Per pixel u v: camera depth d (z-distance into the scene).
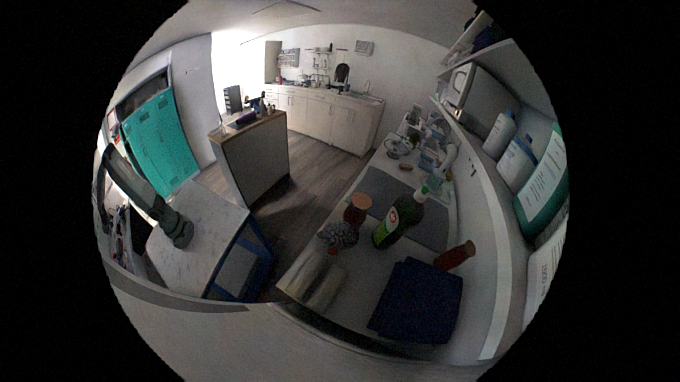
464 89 0.311
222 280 0.780
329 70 2.010
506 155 0.159
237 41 1.753
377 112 1.845
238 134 0.923
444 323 0.212
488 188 0.145
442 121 1.560
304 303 0.337
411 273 0.327
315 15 0.968
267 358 0.055
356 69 1.808
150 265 0.415
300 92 2.035
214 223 0.545
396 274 0.386
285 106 2.366
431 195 0.689
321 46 1.712
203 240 0.480
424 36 0.866
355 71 1.840
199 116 1.303
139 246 0.446
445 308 0.245
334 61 1.849
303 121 2.407
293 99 2.187
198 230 0.501
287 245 1.316
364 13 0.762
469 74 0.252
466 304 0.243
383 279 0.404
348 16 0.937
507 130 0.163
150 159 0.816
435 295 0.278
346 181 1.969
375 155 0.848
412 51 1.185
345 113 1.943
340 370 0.080
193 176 1.641
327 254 0.446
